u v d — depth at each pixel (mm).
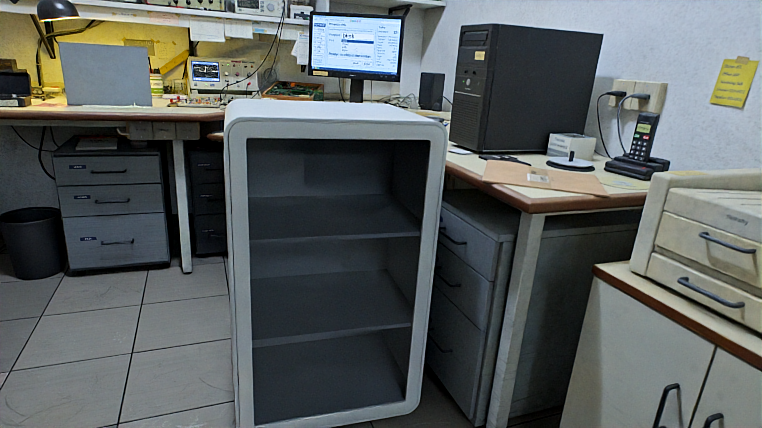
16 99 1712
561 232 1211
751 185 1023
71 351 1592
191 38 2155
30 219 2119
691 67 1286
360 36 2227
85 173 1948
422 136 1115
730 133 1203
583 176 1204
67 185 1940
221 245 2352
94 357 1570
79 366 1523
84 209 1990
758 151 1146
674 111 1338
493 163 1263
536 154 1491
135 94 1928
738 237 814
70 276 2090
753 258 794
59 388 1423
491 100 1367
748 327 820
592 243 1265
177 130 1924
